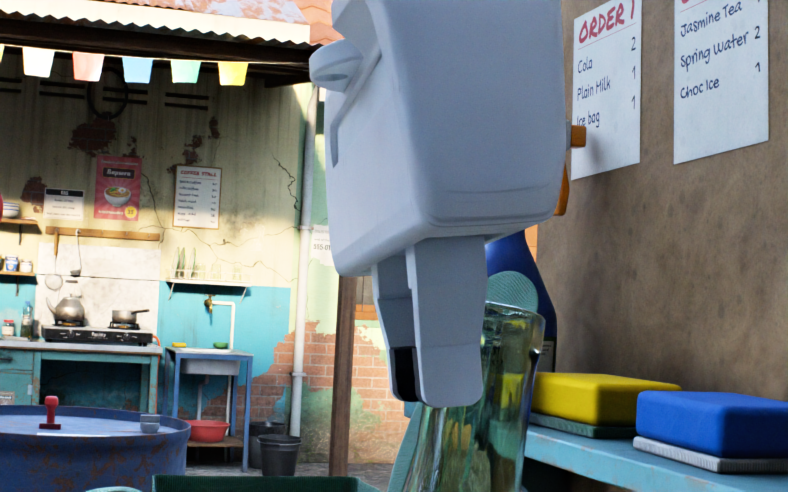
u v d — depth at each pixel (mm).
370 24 341
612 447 676
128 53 7328
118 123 8316
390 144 339
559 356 956
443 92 302
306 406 8659
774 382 693
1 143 8077
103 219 8270
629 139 870
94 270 8237
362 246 405
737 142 742
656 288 824
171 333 8385
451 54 304
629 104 873
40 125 8157
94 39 6036
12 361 7534
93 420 2825
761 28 724
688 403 617
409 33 304
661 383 742
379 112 354
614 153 890
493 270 883
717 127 764
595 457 660
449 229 312
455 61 304
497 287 851
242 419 8519
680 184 803
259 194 8600
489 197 301
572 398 740
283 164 8658
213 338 8472
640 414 666
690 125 794
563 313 954
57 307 7809
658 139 833
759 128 721
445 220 304
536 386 785
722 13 765
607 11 913
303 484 924
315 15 8941
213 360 8033
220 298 8494
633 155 864
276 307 8613
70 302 7813
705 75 781
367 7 331
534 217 308
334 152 470
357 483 931
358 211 406
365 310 8888
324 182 8745
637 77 865
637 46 867
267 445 7858
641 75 860
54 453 2332
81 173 8232
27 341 7574
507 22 309
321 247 8724
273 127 8643
